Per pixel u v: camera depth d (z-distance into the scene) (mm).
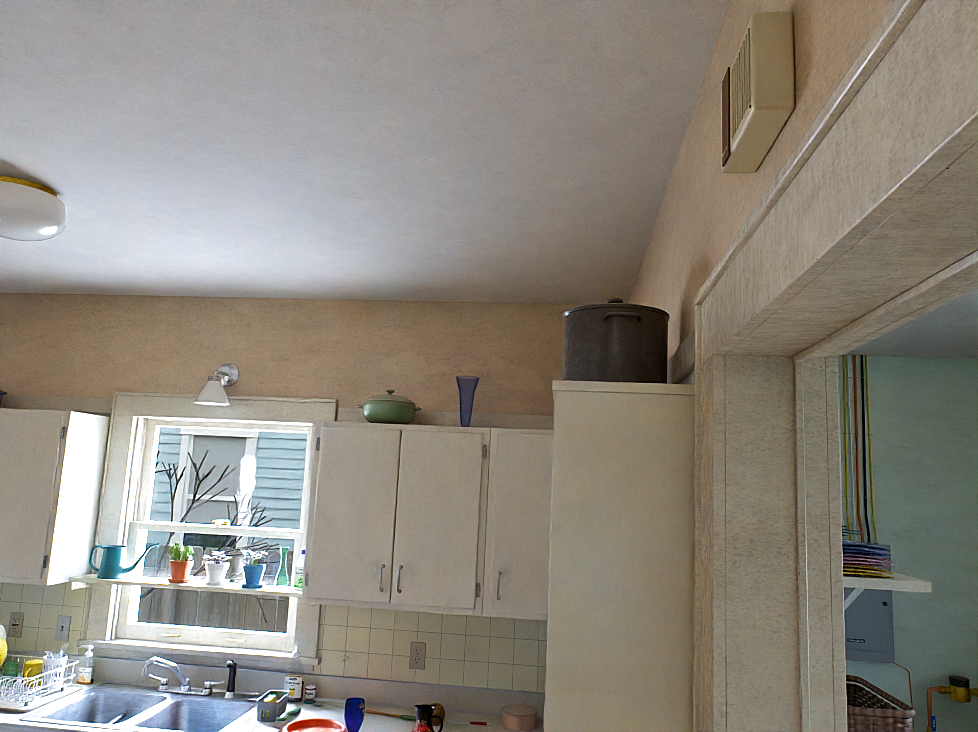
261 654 3319
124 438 3581
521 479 3041
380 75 1585
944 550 4128
